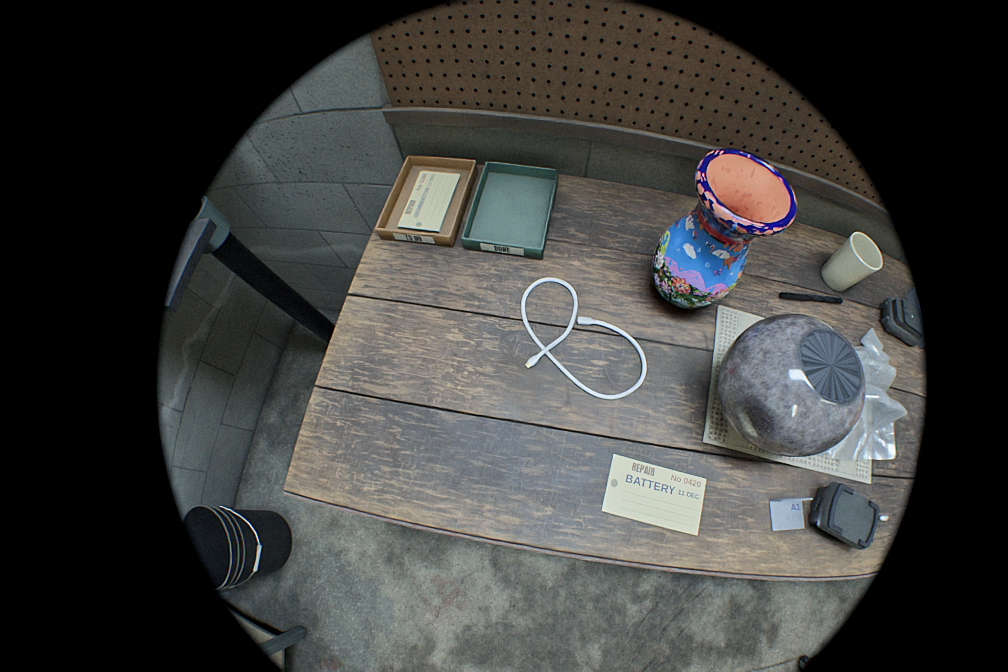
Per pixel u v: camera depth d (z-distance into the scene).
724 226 0.377
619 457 0.511
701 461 0.513
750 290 0.605
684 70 0.433
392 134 0.637
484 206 0.641
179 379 0.977
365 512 0.488
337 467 0.501
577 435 0.522
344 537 1.282
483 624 1.205
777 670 1.139
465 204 0.638
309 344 1.521
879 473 0.508
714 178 0.409
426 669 1.149
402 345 0.561
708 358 0.564
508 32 0.422
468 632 1.195
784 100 0.425
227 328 1.177
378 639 1.174
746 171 0.402
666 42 0.398
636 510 0.489
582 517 0.488
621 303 0.591
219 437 1.199
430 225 0.617
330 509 1.312
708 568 0.468
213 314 1.098
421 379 0.545
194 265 0.509
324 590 1.219
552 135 0.602
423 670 1.147
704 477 0.506
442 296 0.589
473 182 0.659
